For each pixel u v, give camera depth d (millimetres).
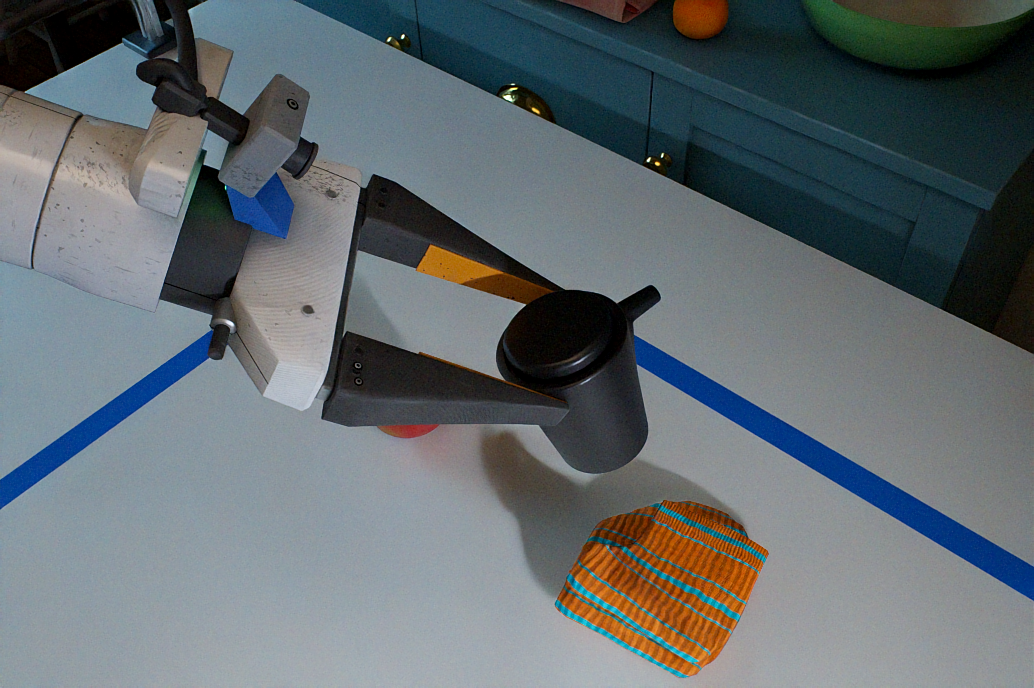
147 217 396
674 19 1120
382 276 968
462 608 726
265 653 708
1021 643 691
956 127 999
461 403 437
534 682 686
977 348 877
